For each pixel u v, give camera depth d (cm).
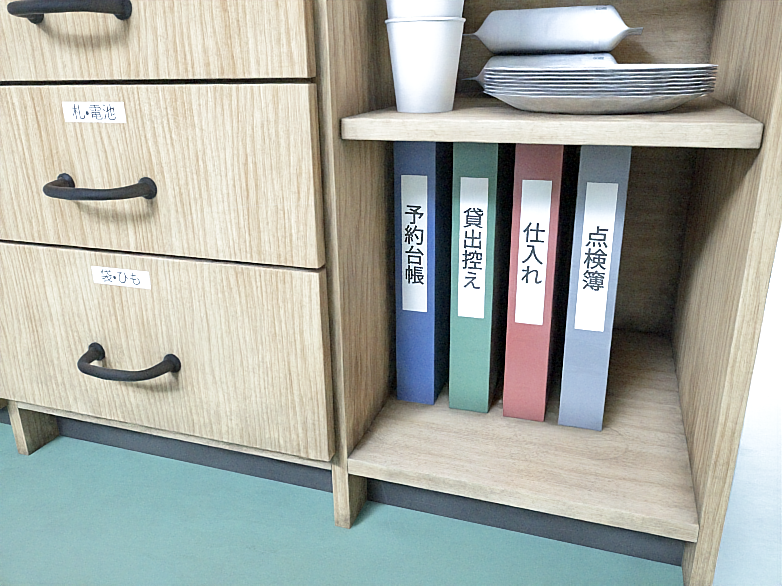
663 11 80.6
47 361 72.6
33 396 75.3
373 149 64.3
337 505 67.9
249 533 68.2
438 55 57.1
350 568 63.3
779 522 68.3
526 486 60.7
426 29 56.0
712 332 58.4
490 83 58.1
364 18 58.9
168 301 64.0
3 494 75.2
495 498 61.1
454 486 62.2
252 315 61.1
